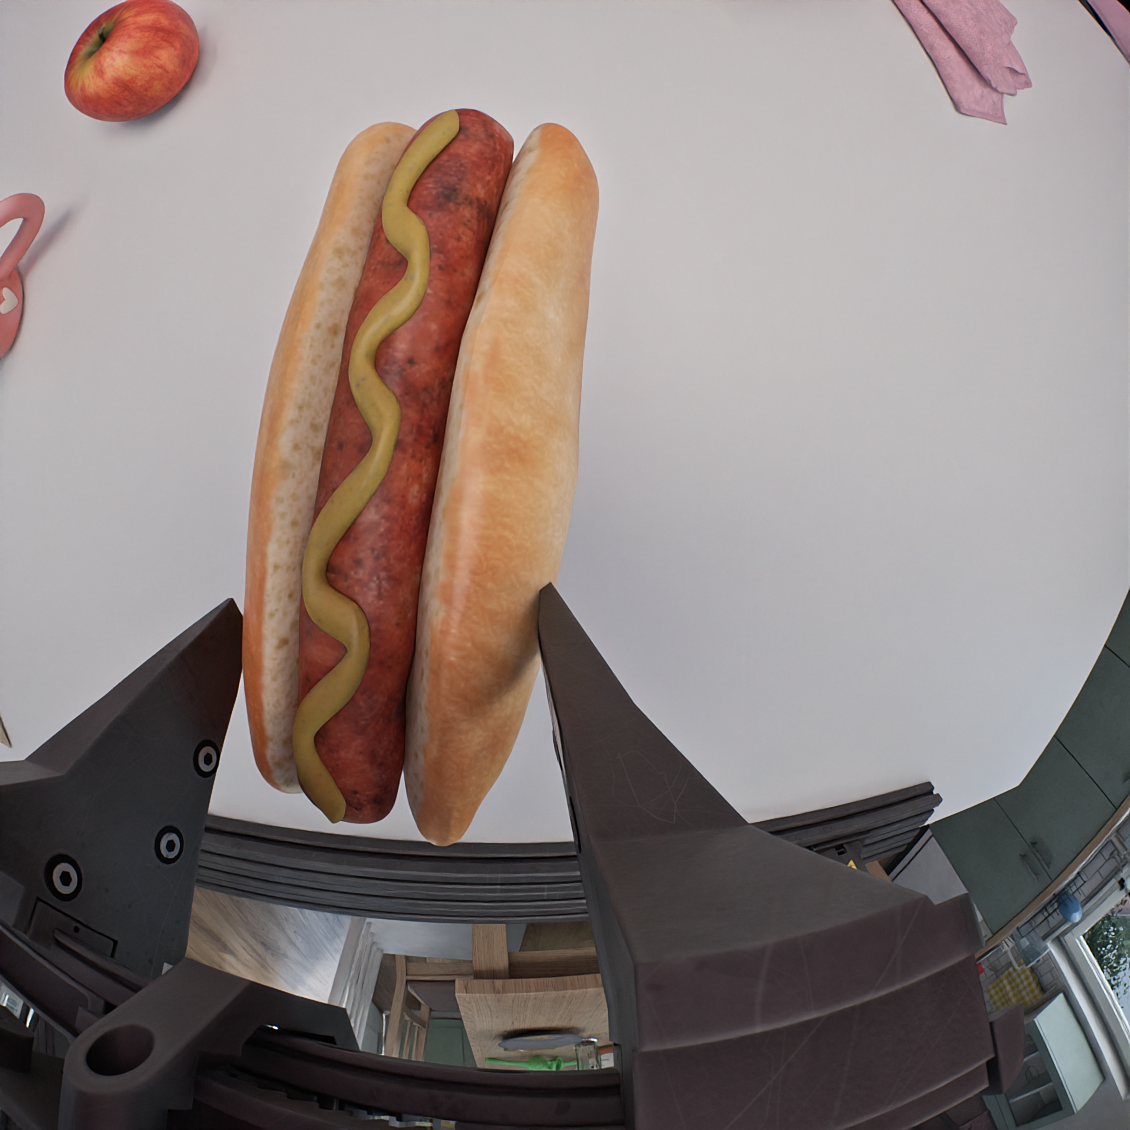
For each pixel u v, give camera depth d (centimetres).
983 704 36.2
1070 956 108.0
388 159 6.9
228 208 14.6
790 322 19.8
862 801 38.9
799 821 37.3
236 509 21.3
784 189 16.6
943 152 14.5
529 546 8.4
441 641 8.0
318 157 14.3
